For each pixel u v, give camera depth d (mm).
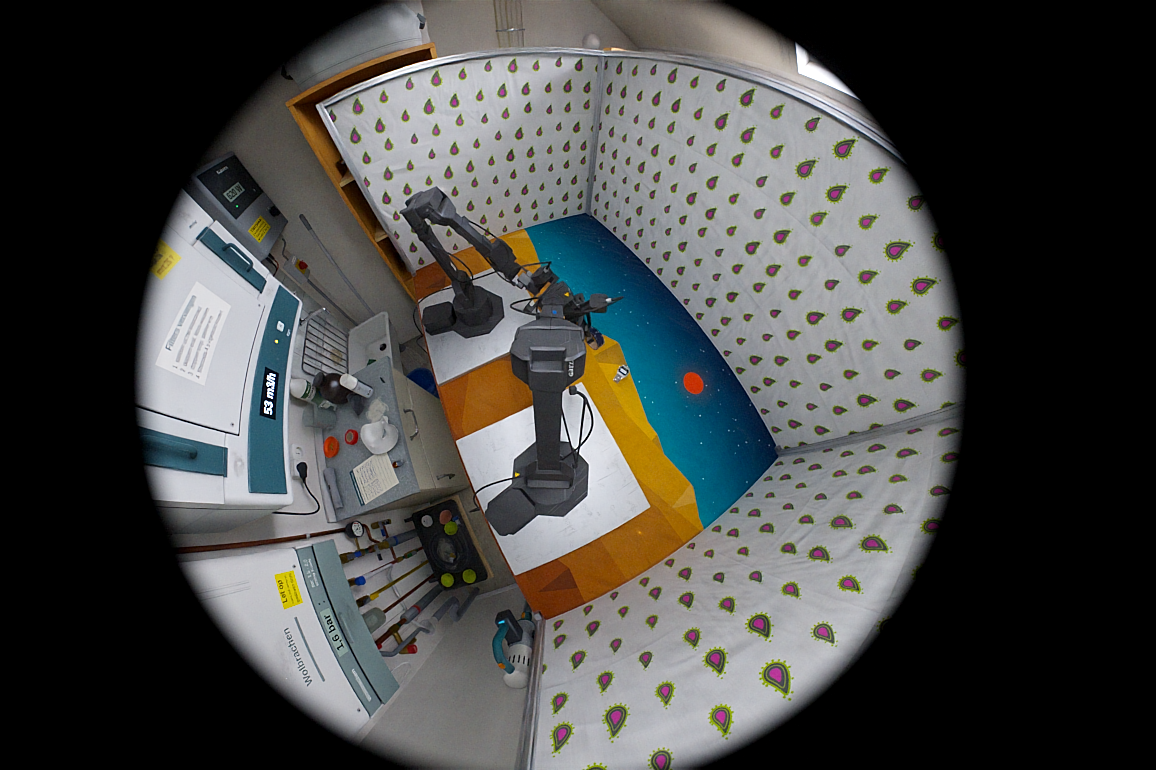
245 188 328
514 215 940
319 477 636
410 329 1775
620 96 478
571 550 519
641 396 694
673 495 578
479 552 968
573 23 686
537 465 438
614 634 314
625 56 333
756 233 425
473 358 734
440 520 970
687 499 570
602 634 328
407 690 342
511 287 846
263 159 344
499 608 906
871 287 214
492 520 506
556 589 490
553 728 132
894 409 214
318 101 314
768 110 204
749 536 374
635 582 471
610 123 599
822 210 244
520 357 275
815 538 226
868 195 142
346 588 339
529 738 113
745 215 425
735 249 510
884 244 156
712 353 747
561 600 477
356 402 733
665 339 770
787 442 558
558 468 424
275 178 441
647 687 164
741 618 199
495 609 905
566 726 133
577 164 810
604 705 156
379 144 435
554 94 503
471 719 243
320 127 365
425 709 267
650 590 408
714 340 750
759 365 597
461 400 700
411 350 1623
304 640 163
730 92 237
